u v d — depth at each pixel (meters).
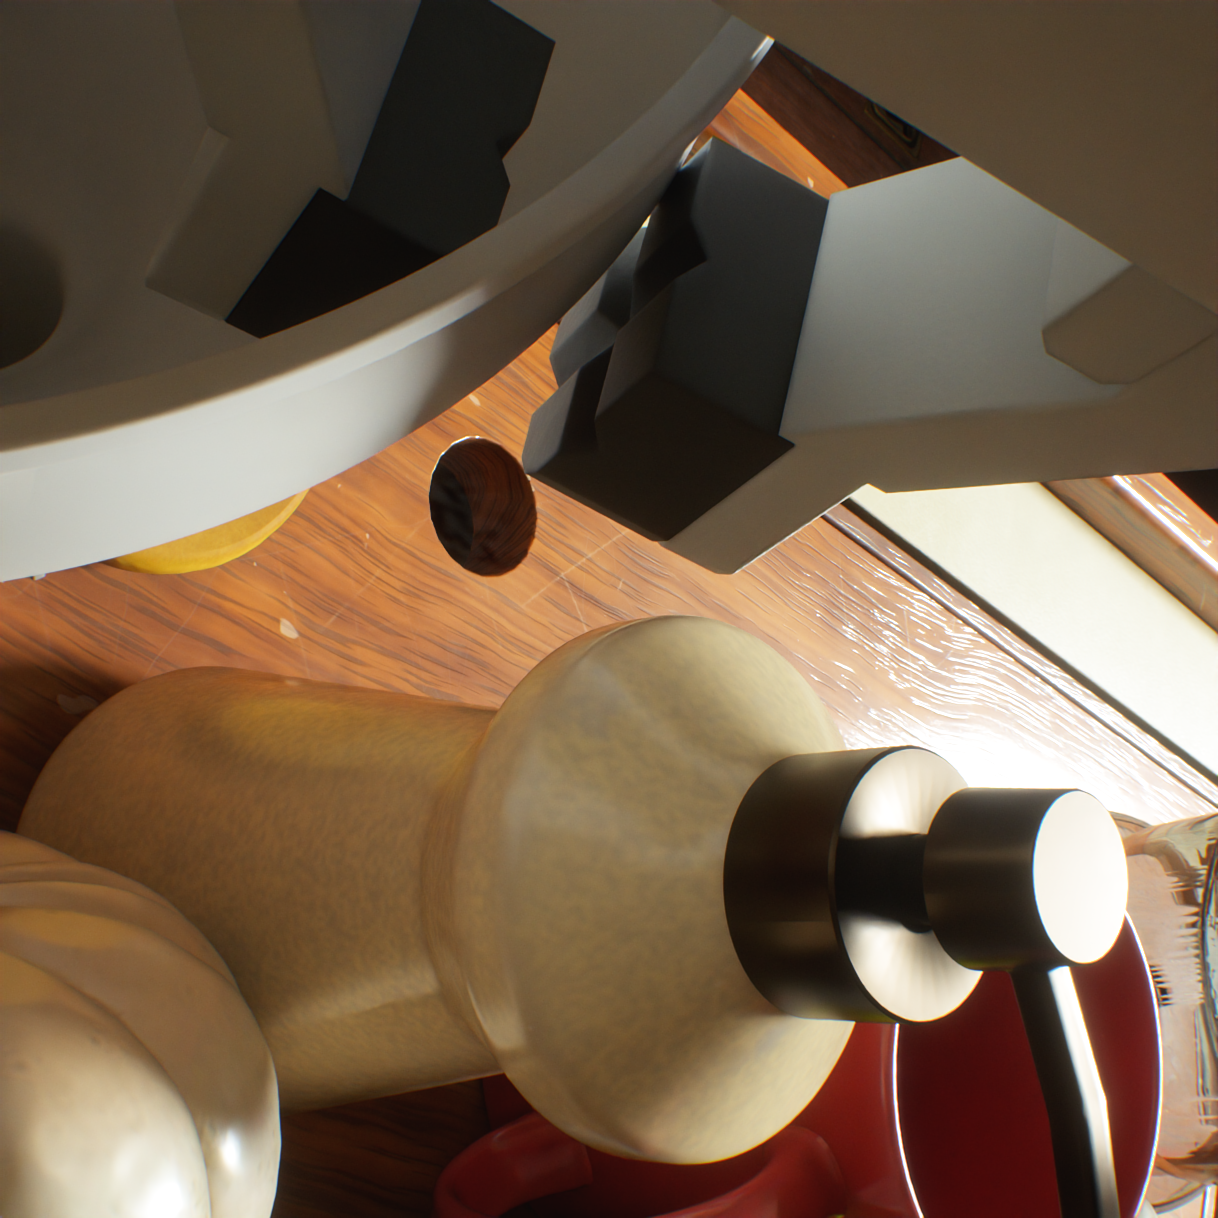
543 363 0.403
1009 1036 0.379
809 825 0.214
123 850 0.282
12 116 0.172
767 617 0.444
